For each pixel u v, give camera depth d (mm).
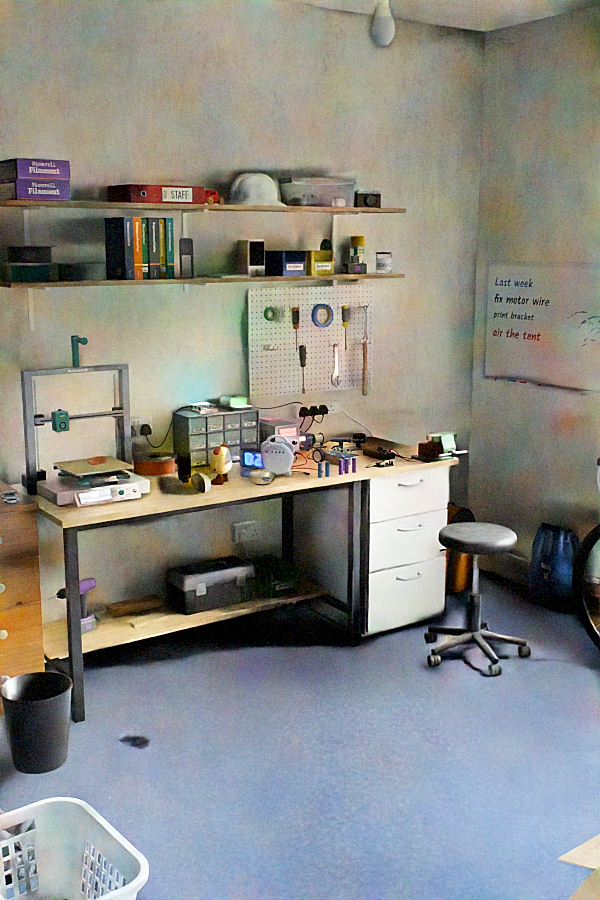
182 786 3403
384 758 3584
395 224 5073
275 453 4287
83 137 4119
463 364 5488
